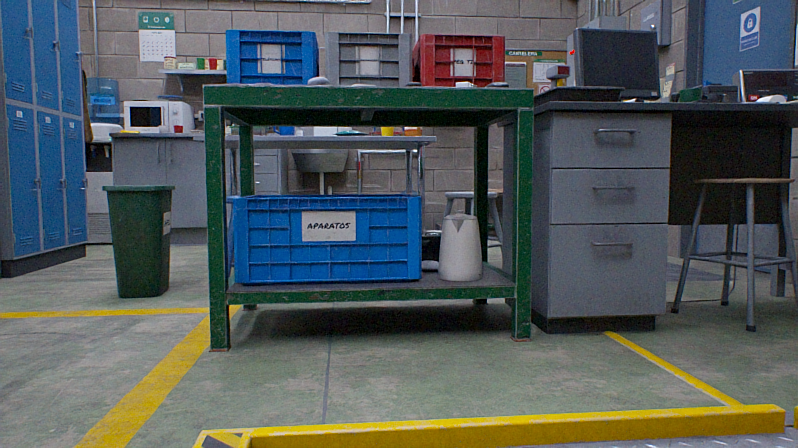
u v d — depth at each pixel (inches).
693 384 55.29
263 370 60.19
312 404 50.93
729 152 94.43
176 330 76.61
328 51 74.95
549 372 59.16
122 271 97.17
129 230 96.57
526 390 54.11
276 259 70.54
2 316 85.01
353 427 38.21
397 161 203.97
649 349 67.06
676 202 94.16
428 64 76.36
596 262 71.87
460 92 67.59
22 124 122.63
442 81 77.21
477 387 54.95
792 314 84.17
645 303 72.93
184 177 175.71
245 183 87.04
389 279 71.61
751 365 61.11
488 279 74.08
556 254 71.27
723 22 133.44
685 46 141.35
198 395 53.21
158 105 178.86
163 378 57.81
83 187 151.02
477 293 69.83
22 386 55.76
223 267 66.37
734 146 94.43
